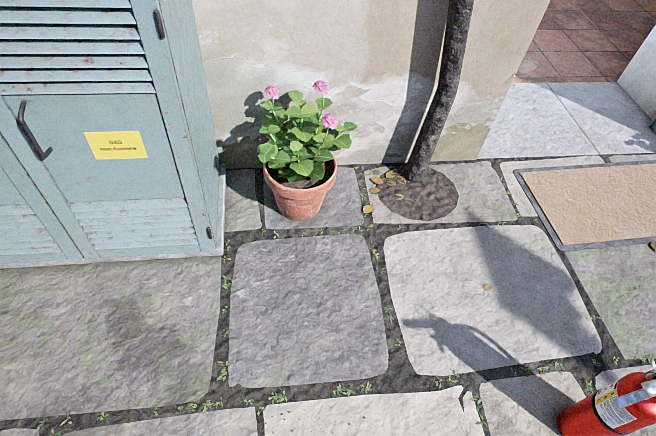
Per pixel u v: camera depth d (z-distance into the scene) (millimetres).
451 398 1196
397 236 1538
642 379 936
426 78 1472
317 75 1410
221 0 1188
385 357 1255
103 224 1240
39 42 814
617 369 1284
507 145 1902
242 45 1298
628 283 1481
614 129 2031
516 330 1340
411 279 1429
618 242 1591
